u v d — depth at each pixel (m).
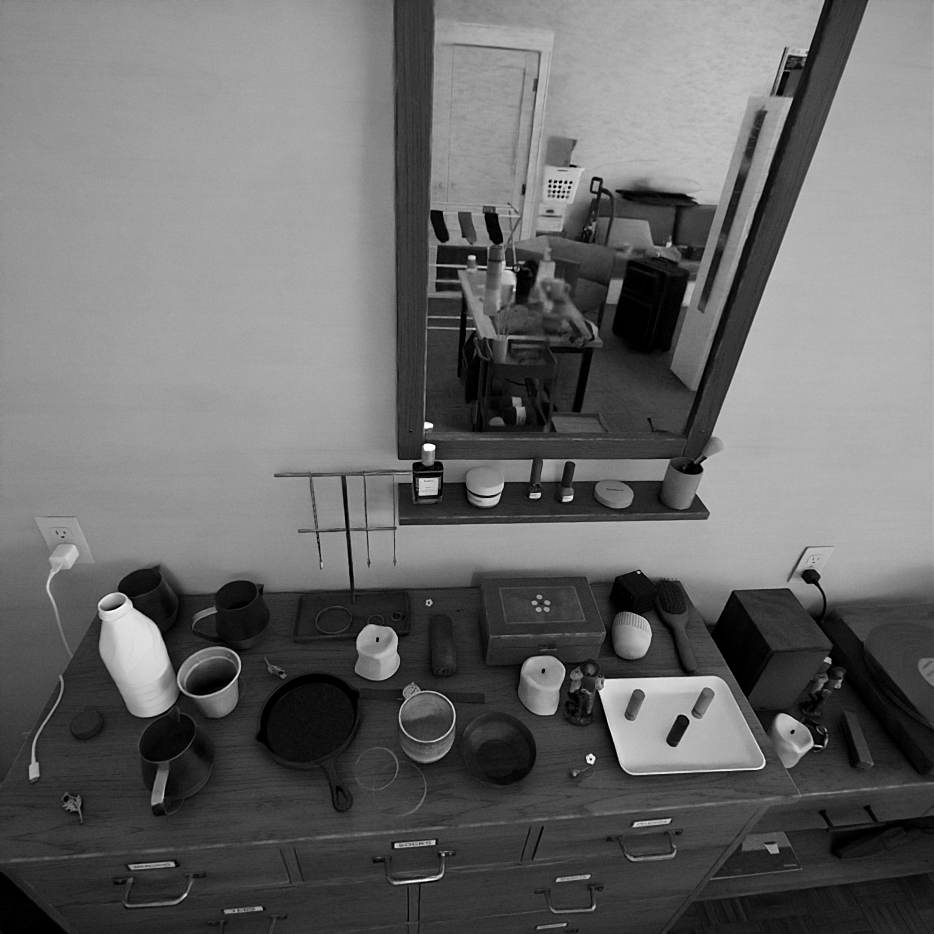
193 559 1.071
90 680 0.937
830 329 0.925
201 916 0.930
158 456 0.933
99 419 0.883
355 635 1.033
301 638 1.020
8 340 0.796
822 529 1.207
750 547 1.216
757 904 1.464
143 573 1.018
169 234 0.739
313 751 0.859
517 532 1.118
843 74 0.711
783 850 1.483
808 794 1.017
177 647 1.003
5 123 0.650
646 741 0.909
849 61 0.703
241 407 0.897
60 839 0.742
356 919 1.011
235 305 0.803
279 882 0.880
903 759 1.084
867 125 0.749
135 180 0.699
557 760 0.878
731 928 1.417
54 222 0.716
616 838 0.910
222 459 0.949
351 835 0.772
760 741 0.925
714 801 0.840
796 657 1.040
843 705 1.176
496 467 1.019
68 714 0.886
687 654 1.042
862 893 1.498
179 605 1.082
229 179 0.710
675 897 1.126
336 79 0.661
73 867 0.781
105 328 0.801
